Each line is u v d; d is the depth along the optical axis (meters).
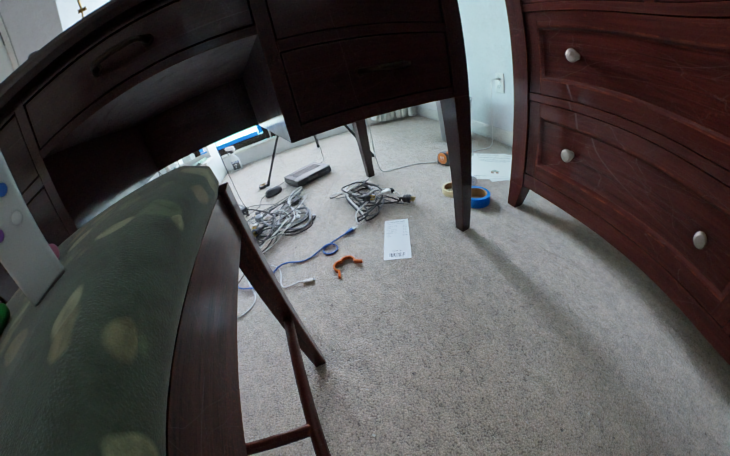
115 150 0.461
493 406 0.355
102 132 0.366
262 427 0.399
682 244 0.234
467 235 0.733
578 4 0.251
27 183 0.170
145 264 0.094
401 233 0.807
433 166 1.178
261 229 0.966
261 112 0.627
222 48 0.296
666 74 0.161
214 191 0.223
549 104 0.494
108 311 0.064
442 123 1.368
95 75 0.187
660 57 0.155
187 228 0.145
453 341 0.481
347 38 0.360
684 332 0.250
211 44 0.269
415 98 0.472
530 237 0.661
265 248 0.869
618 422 0.224
